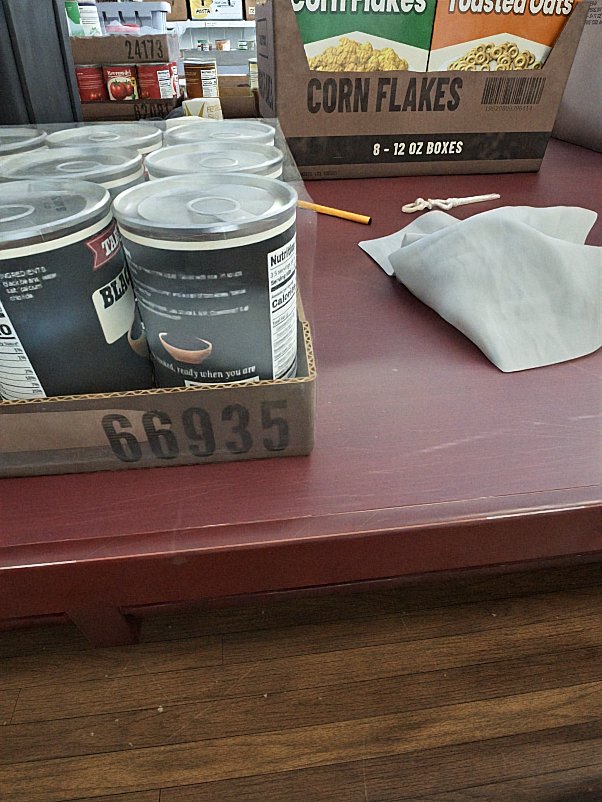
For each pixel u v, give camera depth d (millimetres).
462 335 309
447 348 297
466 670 833
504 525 200
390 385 267
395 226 479
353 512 197
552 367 280
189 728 765
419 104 577
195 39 4590
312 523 193
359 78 549
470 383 268
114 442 200
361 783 706
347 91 556
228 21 4156
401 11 520
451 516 196
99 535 188
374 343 302
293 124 572
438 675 827
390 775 714
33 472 209
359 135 592
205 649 865
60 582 188
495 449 226
